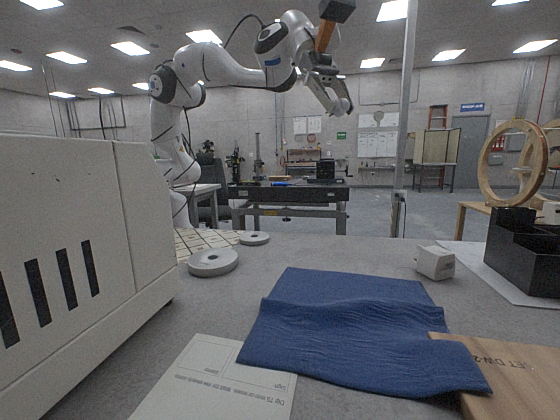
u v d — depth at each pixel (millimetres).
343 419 204
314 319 314
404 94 1906
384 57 6006
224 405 217
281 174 8292
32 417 193
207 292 400
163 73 759
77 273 225
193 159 1039
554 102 6286
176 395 227
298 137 7911
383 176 7578
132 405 220
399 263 489
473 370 221
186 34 4655
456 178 7142
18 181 181
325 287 404
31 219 189
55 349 208
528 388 209
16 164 180
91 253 237
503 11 4140
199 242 632
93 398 227
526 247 397
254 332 304
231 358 267
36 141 192
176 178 958
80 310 228
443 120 6884
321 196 1669
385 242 605
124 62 5931
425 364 243
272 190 1739
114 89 8201
